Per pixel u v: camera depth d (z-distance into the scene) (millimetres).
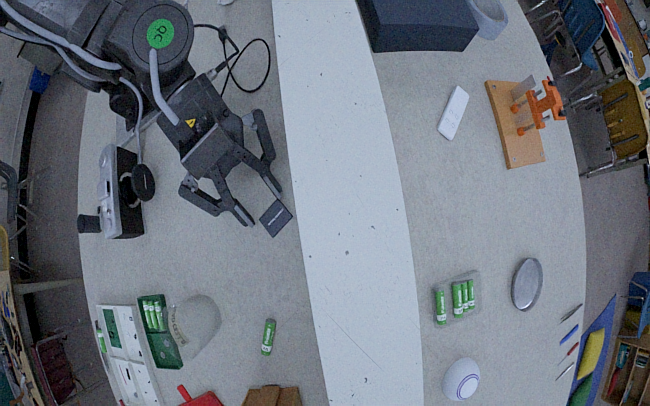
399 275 200
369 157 209
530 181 327
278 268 320
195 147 161
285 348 310
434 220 323
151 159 335
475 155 331
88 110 350
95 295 315
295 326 313
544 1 881
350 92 215
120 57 128
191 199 248
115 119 345
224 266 320
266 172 283
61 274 1060
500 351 302
